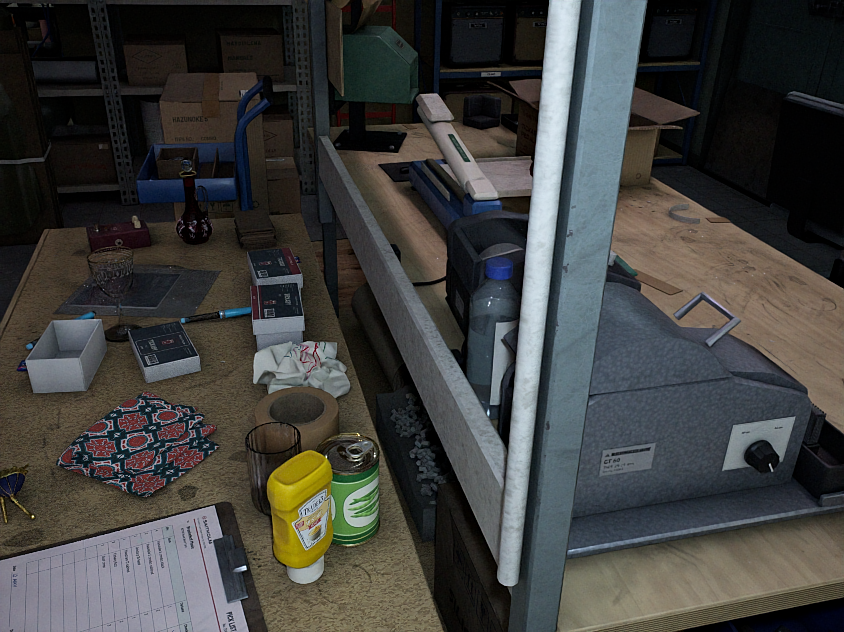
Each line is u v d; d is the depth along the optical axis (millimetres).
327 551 906
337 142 2175
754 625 1479
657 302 1328
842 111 2667
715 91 4816
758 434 829
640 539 797
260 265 1473
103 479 1000
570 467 626
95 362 1239
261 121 2407
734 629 1217
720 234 1620
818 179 2790
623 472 805
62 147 4066
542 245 534
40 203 3653
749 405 807
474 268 1100
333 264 2488
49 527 934
